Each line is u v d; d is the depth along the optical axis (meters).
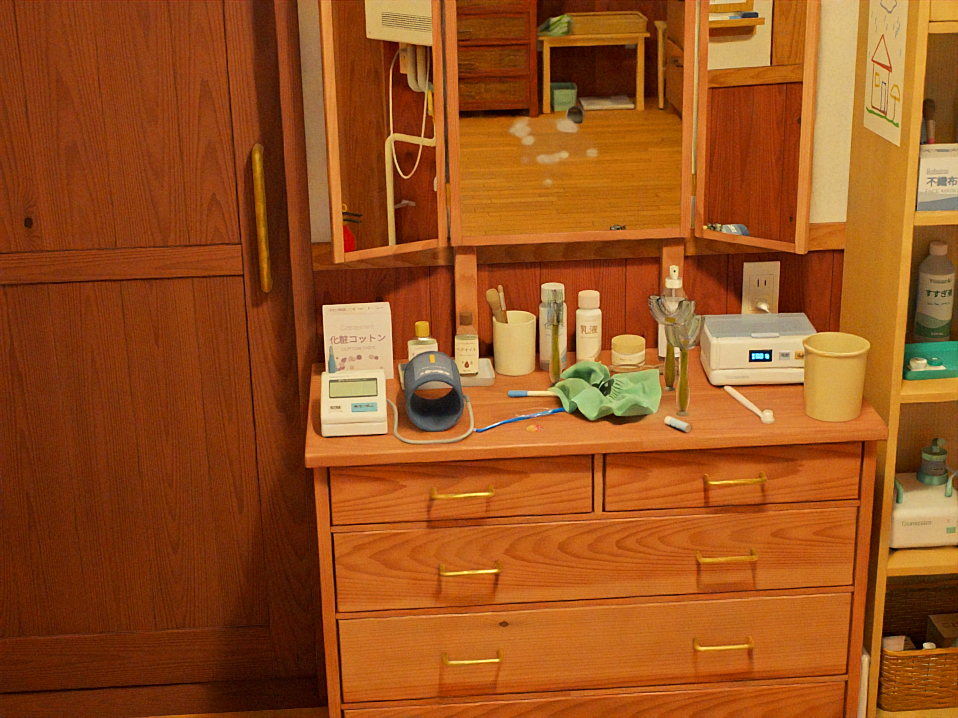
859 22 2.828
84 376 3.098
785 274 3.007
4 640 3.277
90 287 3.037
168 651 3.311
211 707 3.265
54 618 3.276
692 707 2.825
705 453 2.654
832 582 2.757
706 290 3.007
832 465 2.679
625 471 2.655
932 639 3.186
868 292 2.847
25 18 2.855
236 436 3.164
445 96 2.852
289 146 2.852
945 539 2.916
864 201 2.847
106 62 2.892
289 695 3.302
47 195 2.969
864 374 2.659
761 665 2.805
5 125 2.919
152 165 2.964
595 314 2.886
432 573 2.696
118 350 3.084
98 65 2.893
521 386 2.849
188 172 2.973
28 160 2.944
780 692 2.828
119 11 2.862
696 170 2.857
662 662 2.789
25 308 3.042
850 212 2.935
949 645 3.128
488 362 2.932
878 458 2.831
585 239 2.890
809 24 2.646
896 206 2.672
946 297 2.947
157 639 3.299
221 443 3.167
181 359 3.100
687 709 2.826
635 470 2.656
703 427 2.654
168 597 3.277
